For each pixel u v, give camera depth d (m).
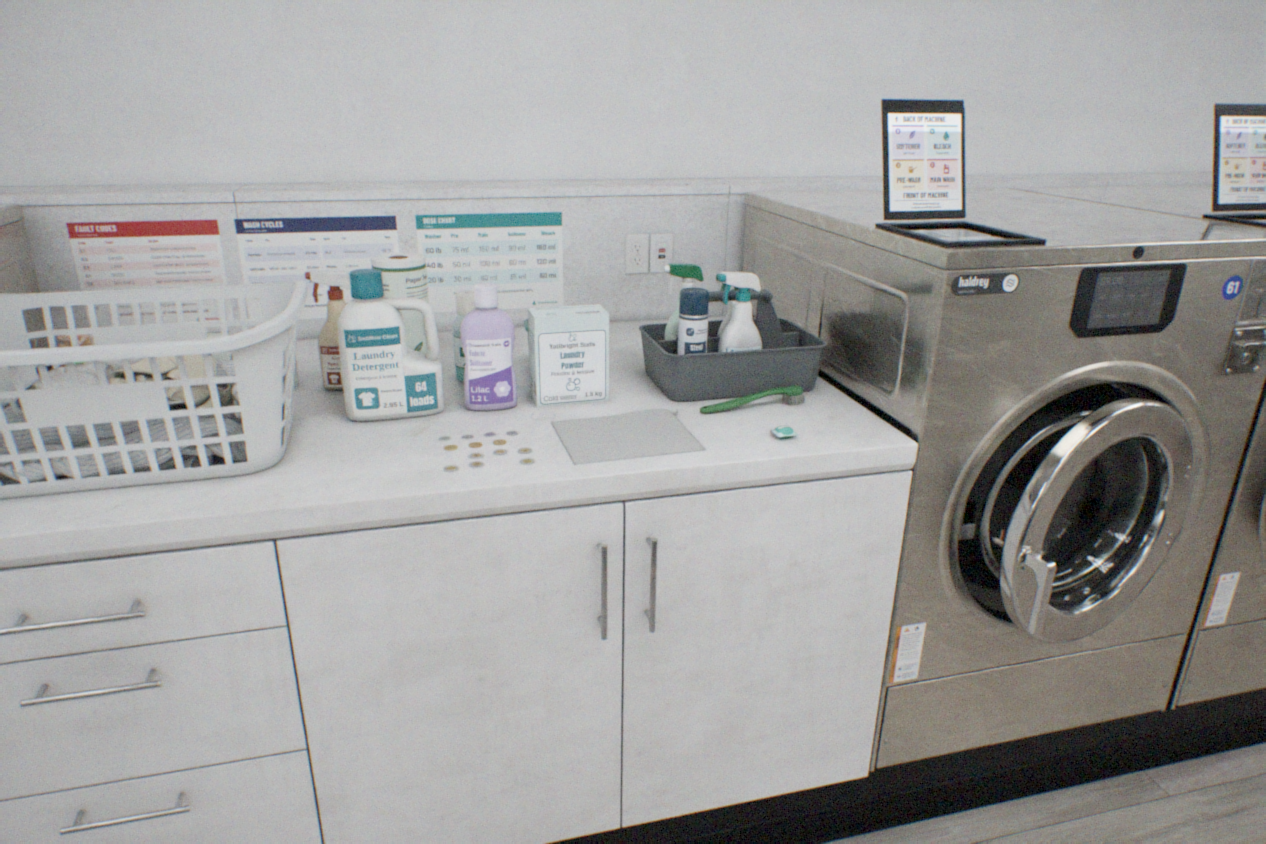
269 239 2.183
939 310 1.585
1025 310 1.632
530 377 1.878
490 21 2.336
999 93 2.812
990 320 1.619
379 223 2.239
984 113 2.824
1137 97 2.954
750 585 1.679
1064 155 2.960
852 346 1.908
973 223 1.822
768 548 1.658
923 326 1.637
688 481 1.552
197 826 1.542
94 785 1.463
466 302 1.900
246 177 2.315
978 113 2.818
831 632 1.779
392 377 1.703
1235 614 2.130
